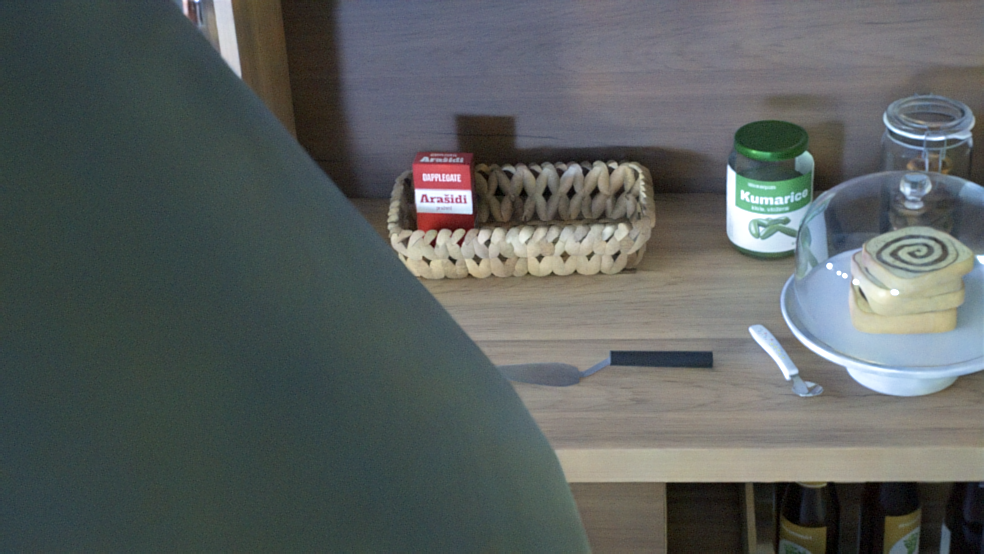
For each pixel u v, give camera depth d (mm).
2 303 158
